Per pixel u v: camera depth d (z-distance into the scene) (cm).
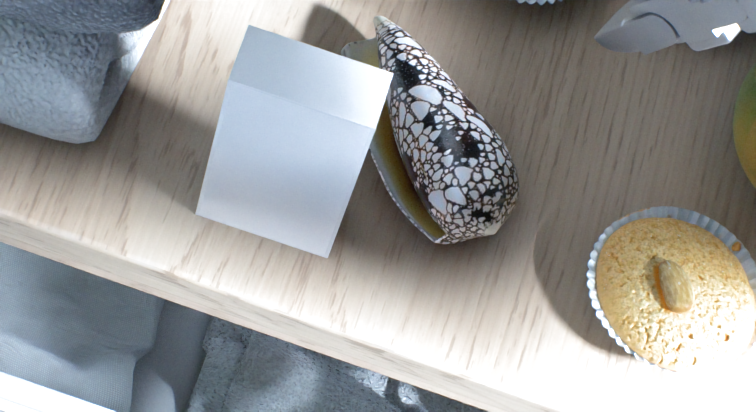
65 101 83.0
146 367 160.1
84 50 82.4
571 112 91.5
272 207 84.0
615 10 94.3
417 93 86.3
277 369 153.2
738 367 87.4
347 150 79.1
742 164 89.2
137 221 85.5
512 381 85.3
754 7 74.6
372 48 90.4
